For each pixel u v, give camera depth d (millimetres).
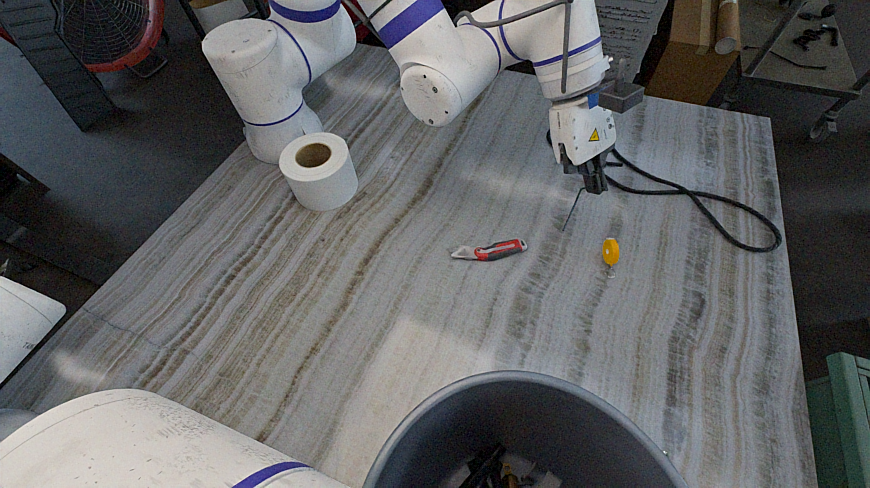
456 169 920
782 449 561
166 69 2866
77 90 2416
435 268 766
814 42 2132
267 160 953
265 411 627
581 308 702
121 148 2367
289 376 657
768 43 1854
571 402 379
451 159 941
